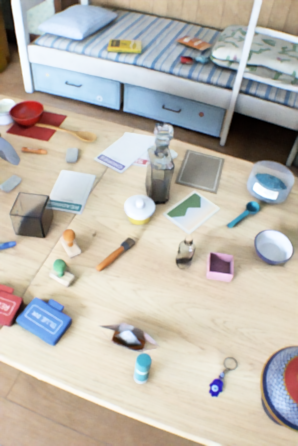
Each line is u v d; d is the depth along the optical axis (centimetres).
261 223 101.2
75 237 92.7
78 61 238.1
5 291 79.3
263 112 221.3
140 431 132.3
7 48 290.4
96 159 111.3
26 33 235.6
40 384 139.8
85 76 245.1
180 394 70.6
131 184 106.3
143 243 93.4
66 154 110.7
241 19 271.7
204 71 225.3
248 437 66.2
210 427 67.0
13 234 91.6
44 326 75.0
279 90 221.2
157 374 72.9
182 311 82.3
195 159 115.3
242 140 251.7
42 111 116.8
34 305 77.8
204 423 67.4
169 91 233.1
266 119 224.0
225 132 236.6
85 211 98.4
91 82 247.2
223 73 225.9
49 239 91.6
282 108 214.9
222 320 81.7
